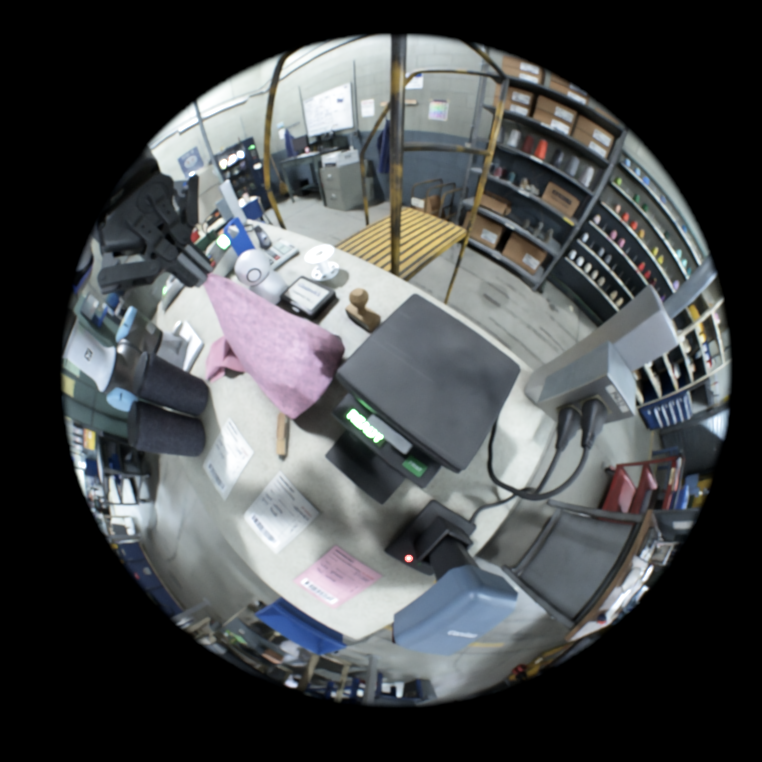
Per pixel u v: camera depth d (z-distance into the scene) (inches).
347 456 8.93
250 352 6.70
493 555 31.84
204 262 3.50
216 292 4.41
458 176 54.12
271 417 10.44
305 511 8.49
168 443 5.66
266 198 90.06
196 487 7.87
